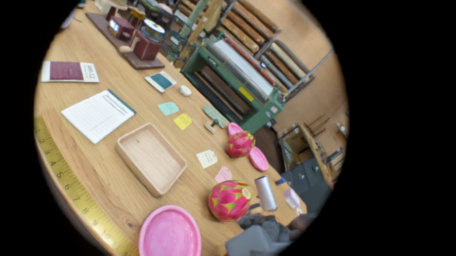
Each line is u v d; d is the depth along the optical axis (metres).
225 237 0.309
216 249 0.277
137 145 0.333
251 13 3.735
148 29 0.519
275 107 2.292
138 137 0.349
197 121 0.562
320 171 1.789
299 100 3.907
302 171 2.122
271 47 3.656
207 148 0.490
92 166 0.248
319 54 3.273
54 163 0.207
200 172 0.401
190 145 0.449
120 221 0.219
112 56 0.503
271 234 0.084
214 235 0.298
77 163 0.234
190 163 0.401
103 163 0.264
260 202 0.339
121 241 0.199
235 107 3.280
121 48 0.491
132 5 3.883
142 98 0.456
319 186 1.665
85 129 0.275
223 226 0.327
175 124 0.471
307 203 1.816
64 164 0.218
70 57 0.374
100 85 0.383
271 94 2.593
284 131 4.157
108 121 0.321
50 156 0.209
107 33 0.554
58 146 0.229
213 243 0.284
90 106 0.315
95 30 0.547
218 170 0.451
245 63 2.793
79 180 0.220
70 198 0.193
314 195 1.732
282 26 3.494
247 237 0.074
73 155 0.238
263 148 3.166
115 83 0.425
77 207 0.192
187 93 0.630
